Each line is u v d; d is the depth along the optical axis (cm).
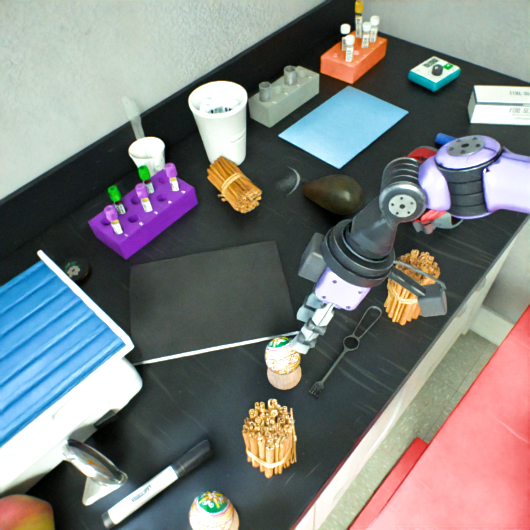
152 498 54.9
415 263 61.1
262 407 50.5
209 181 86.9
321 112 97.1
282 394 61.7
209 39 89.1
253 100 93.9
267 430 49.0
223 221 80.7
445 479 58.2
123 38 75.8
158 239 79.0
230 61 94.6
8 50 64.1
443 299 46.3
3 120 68.2
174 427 59.8
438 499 56.9
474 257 73.5
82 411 55.5
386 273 45.0
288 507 53.6
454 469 58.9
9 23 62.5
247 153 91.2
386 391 61.3
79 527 53.4
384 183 39.5
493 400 63.9
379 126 93.4
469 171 35.4
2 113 67.6
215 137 82.2
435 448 60.5
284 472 55.9
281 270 72.6
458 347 164.2
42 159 75.8
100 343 54.5
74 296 58.7
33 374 52.5
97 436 59.6
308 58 110.7
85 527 53.4
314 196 78.8
